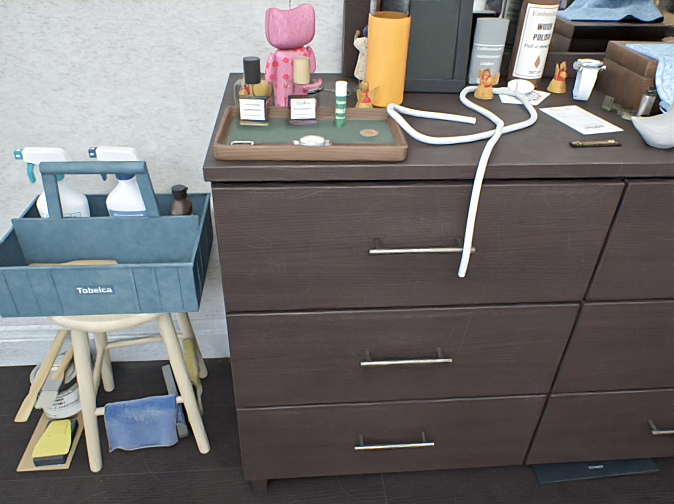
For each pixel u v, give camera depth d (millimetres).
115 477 1234
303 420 1036
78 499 1187
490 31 1024
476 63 1060
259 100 791
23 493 1196
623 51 983
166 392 1445
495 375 1008
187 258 1108
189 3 1044
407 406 1038
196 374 1273
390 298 882
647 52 941
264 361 939
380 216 792
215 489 1216
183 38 1078
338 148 734
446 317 916
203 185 1263
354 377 980
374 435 1079
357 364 962
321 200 769
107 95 1129
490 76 988
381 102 931
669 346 1002
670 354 1015
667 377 1052
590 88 965
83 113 1146
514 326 941
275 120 860
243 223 779
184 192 1091
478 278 873
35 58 1077
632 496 1231
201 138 1198
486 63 1057
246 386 970
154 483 1224
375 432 1074
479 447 1131
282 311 886
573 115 939
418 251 791
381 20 860
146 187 1009
